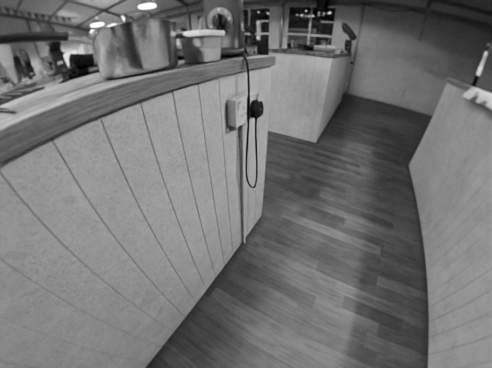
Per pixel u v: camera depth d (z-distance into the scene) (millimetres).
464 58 2388
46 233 238
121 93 273
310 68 1640
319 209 1293
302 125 2020
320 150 1931
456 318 526
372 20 2936
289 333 723
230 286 898
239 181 799
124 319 442
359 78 3721
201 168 550
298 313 788
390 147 2038
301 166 1700
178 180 483
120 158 324
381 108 3344
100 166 294
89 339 348
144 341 550
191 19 4871
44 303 247
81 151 258
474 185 696
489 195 580
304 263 987
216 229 761
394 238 1075
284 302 831
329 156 1840
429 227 1013
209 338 710
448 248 760
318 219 1224
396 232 1109
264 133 859
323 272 940
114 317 408
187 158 485
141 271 459
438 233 894
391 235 1094
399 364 568
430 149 1304
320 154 1868
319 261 992
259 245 1083
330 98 2087
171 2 4496
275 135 2194
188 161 492
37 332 239
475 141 749
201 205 613
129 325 465
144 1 3281
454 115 1011
